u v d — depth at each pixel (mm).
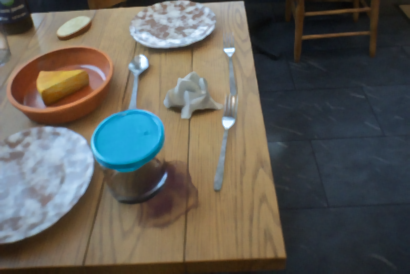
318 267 1251
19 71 824
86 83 831
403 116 1744
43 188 632
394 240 1305
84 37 1007
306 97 1877
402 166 1535
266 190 617
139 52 937
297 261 1270
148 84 840
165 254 546
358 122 1731
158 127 609
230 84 820
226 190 621
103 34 1009
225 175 644
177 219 587
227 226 573
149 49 945
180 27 995
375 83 1927
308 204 1428
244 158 669
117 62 909
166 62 899
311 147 1637
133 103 786
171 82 841
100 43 977
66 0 1788
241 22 1017
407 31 2266
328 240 1318
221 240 556
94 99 761
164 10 1063
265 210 590
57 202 607
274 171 1551
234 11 1064
